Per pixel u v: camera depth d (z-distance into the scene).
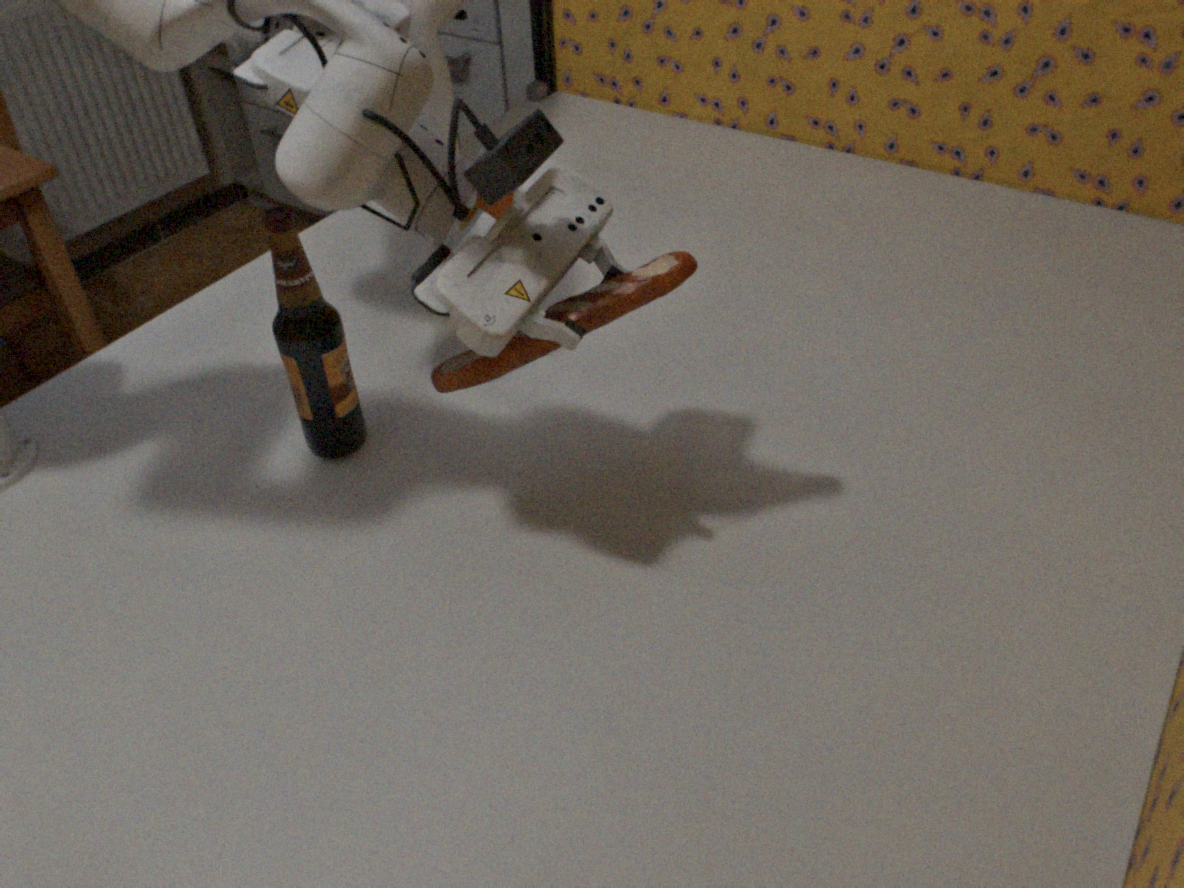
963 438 1.049
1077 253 1.323
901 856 0.709
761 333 1.212
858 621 0.870
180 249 3.080
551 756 0.781
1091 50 1.314
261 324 1.273
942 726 0.787
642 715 0.806
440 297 0.781
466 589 0.917
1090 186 1.410
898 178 1.510
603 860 0.715
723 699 0.815
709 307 1.260
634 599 0.900
